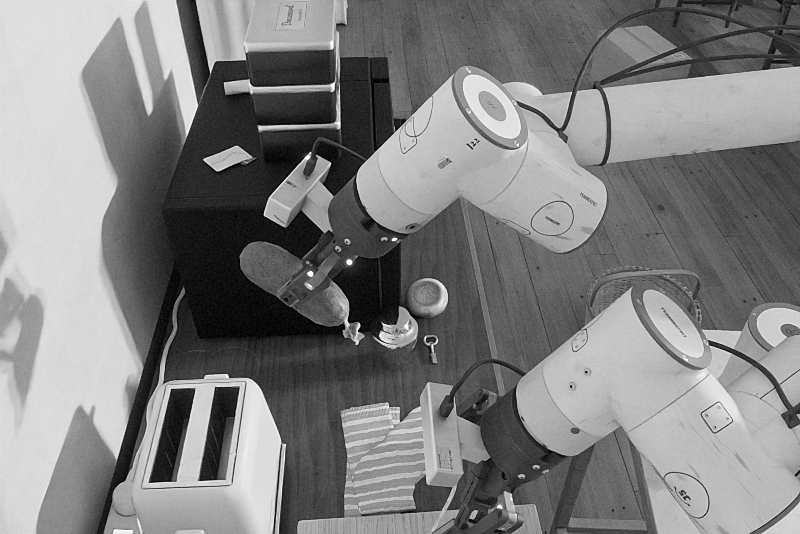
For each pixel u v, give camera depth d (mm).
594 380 510
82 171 873
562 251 622
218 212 940
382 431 985
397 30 4479
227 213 942
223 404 858
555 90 3845
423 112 547
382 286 1051
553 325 2474
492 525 575
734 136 668
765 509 451
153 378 1062
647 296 508
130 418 1011
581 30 4492
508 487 596
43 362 750
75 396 828
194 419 798
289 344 1117
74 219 845
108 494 914
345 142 1063
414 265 1263
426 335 1126
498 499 593
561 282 2646
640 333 483
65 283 813
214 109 1144
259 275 740
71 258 832
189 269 1006
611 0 4913
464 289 1215
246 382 841
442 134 530
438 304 1139
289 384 1054
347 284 1044
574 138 657
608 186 3134
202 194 959
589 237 603
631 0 4918
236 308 1064
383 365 1075
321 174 670
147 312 1107
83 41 885
